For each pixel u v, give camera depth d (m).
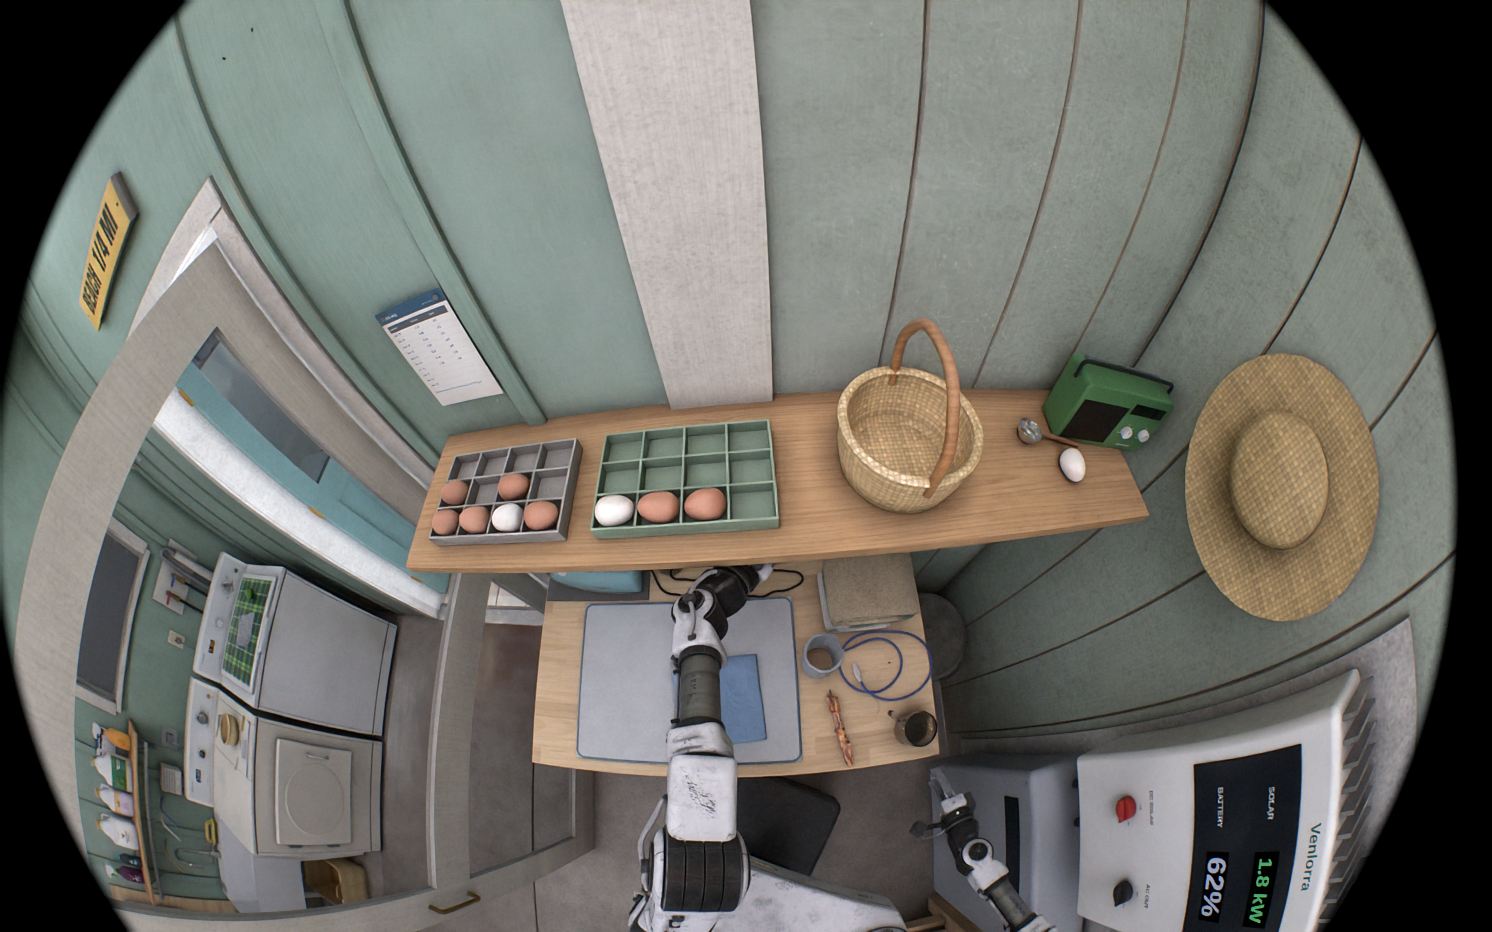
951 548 1.264
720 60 0.249
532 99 0.269
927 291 0.493
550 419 0.704
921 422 0.601
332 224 0.315
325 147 0.222
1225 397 0.300
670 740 0.379
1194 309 0.350
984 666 1.240
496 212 0.377
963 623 1.352
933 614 1.391
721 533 0.560
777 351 0.598
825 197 0.392
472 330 0.510
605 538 0.570
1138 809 0.329
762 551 0.541
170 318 0.176
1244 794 0.138
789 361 0.615
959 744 1.367
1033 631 0.961
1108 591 0.663
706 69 0.257
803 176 0.371
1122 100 0.180
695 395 0.653
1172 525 0.478
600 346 0.577
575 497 0.614
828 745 0.843
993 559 1.210
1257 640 0.251
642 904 0.394
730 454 0.590
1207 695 0.338
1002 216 0.377
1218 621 0.346
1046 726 0.836
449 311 0.473
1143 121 0.188
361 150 0.250
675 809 0.316
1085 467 0.546
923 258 0.450
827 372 0.634
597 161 0.346
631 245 0.428
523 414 0.674
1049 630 0.884
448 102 0.244
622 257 0.456
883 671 0.913
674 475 0.604
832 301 0.519
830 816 1.242
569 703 0.942
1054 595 0.872
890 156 0.339
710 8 0.200
